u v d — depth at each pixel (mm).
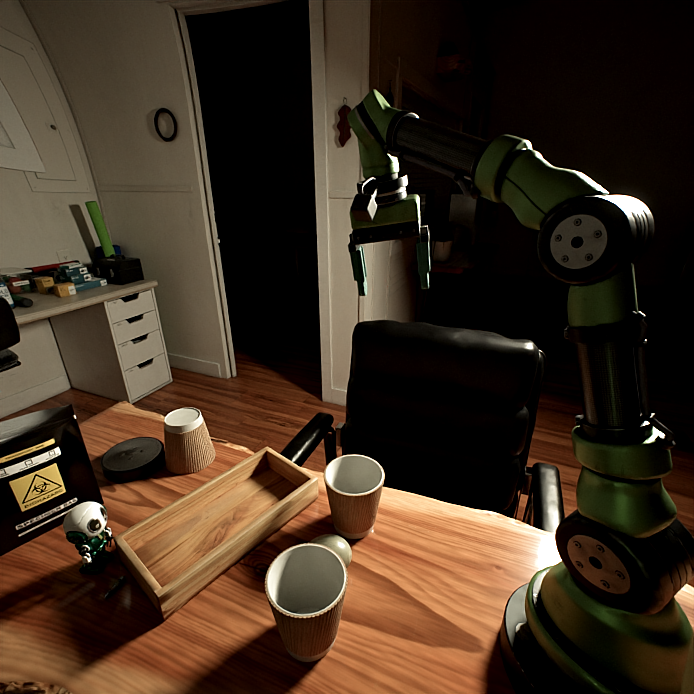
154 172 2494
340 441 1264
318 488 803
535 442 2209
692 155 4717
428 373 1047
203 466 857
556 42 4795
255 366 3113
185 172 2401
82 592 611
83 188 2671
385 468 1150
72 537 587
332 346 2437
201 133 2308
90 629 566
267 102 4731
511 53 4962
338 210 2099
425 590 605
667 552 385
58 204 2556
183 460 833
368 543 683
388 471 1150
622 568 381
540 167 377
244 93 4804
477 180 411
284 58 5938
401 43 2109
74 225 2657
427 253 579
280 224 5263
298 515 740
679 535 399
